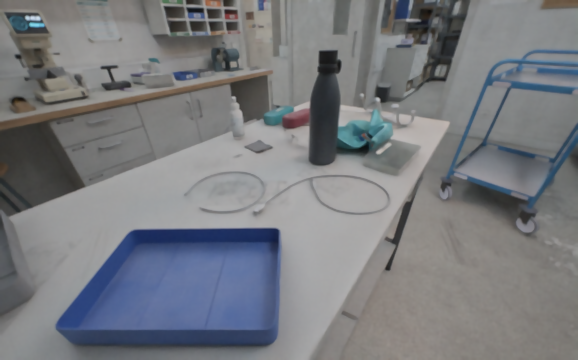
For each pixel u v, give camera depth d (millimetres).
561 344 1064
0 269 383
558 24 2264
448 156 2629
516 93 2646
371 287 1078
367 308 1223
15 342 296
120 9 1797
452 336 1102
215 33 2160
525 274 1366
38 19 1241
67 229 468
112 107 1446
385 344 1082
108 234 453
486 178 1840
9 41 1439
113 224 477
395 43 4608
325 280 358
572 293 1263
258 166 667
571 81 1566
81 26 1662
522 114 2691
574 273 1363
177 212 504
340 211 489
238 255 392
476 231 1661
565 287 1292
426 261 1459
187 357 277
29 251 422
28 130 1587
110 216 498
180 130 1838
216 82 1917
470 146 2832
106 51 1811
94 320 308
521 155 2147
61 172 1793
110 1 1739
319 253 402
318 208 503
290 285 352
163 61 2056
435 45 5970
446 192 1915
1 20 1392
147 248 410
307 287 349
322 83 556
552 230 1650
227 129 2197
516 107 2696
